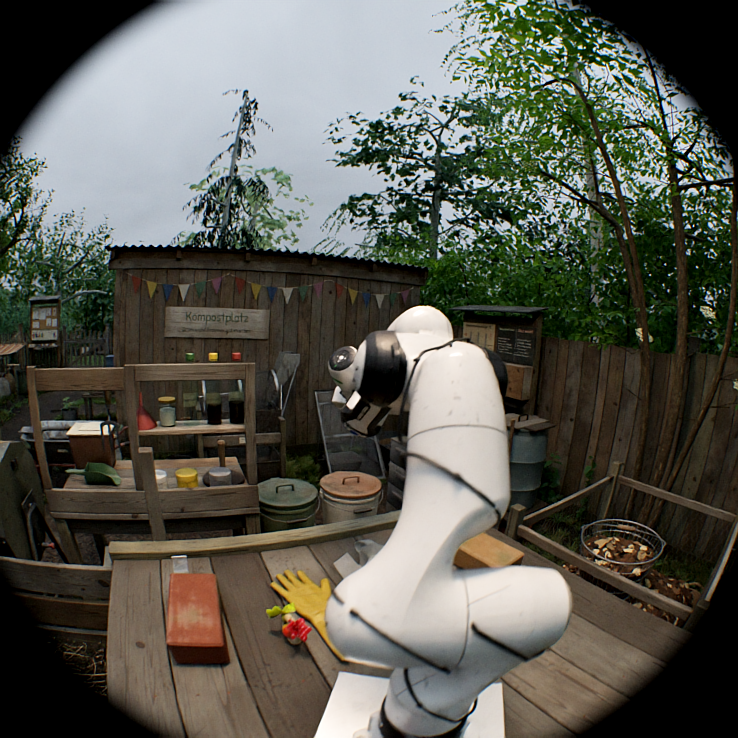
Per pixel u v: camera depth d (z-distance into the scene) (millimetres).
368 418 801
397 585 298
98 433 1418
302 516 1632
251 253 3746
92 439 1401
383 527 1138
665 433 1817
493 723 386
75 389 1046
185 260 3428
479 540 946
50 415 4556
